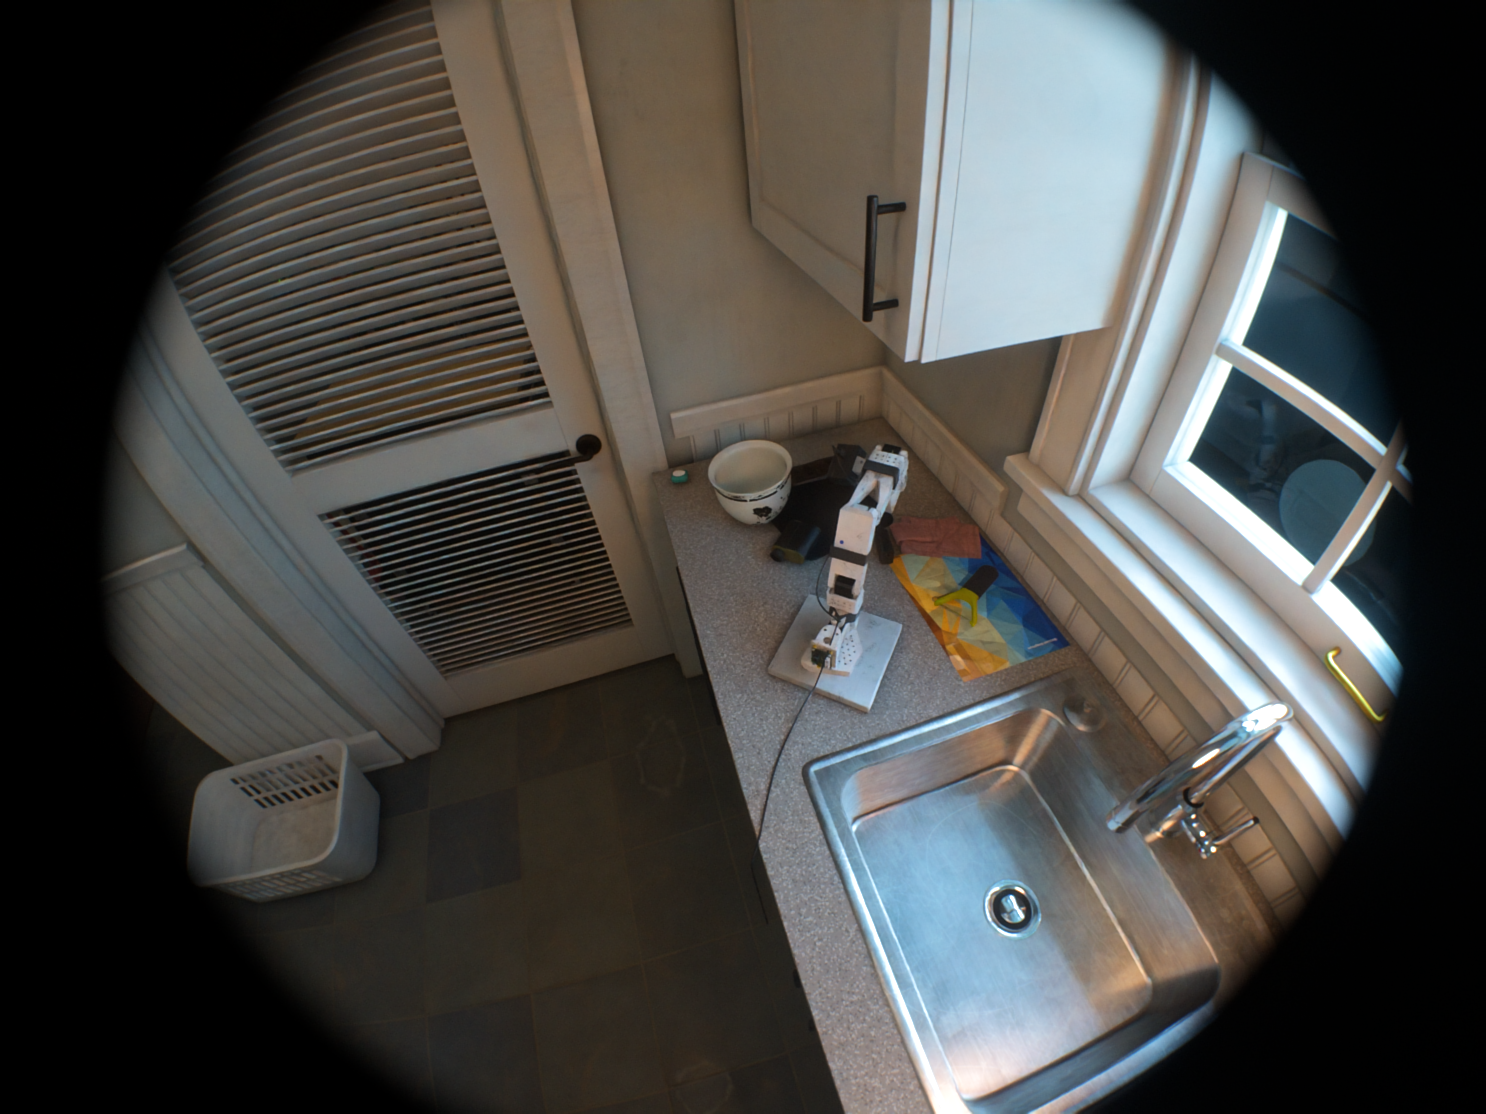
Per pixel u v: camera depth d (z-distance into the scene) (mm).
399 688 1733
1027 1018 715
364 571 1495
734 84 918
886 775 875
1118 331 690
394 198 957
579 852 1628
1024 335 666
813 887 728
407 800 1763
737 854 1598
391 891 1556
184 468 1025
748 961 1400
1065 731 852
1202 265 617
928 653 969
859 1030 607
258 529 1233
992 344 662
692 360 1249
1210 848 643
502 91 899
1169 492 783
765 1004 1326
